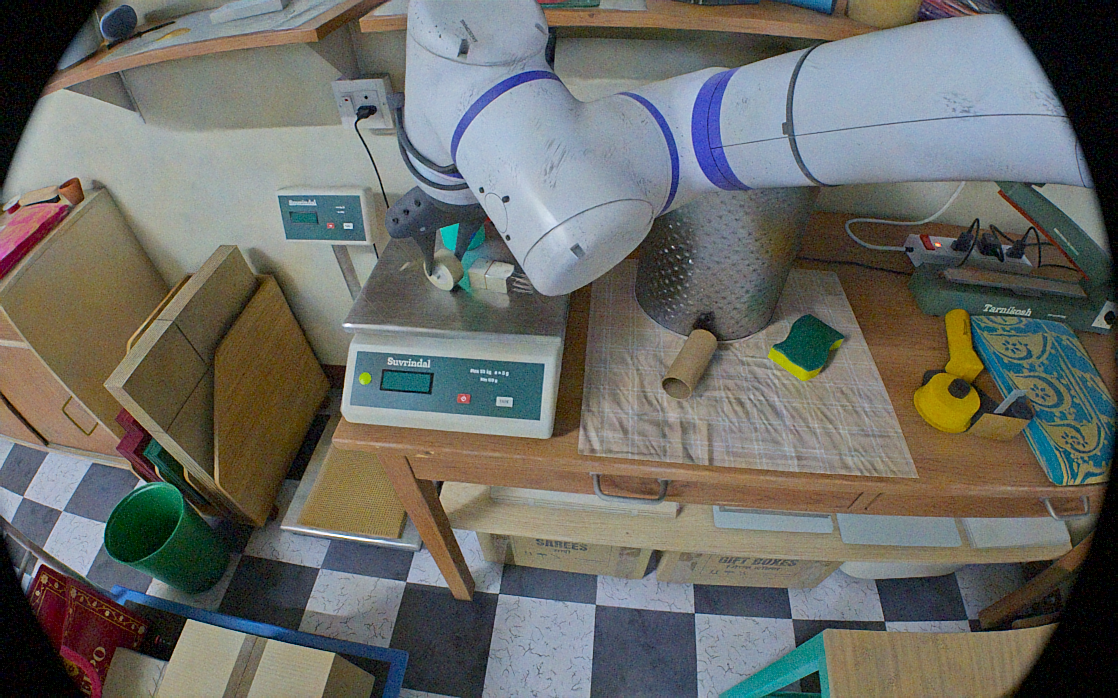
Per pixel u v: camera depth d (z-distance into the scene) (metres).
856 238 0.923
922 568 1.145
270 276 1.325
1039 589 0.934
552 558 1.225
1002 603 1.054
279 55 0.912
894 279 0.848
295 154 1.075
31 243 0.997
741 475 0.603
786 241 0.628
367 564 1.310
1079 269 0.695
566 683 1.110
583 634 1.183
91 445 1.426
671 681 1.104
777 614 1.192
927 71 0.208
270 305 1.328
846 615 1.177
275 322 1.356
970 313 0.763
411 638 1.182
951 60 0.198
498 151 0.318
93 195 1.150
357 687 0.919
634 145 0.330
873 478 0.590
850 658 0.592
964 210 0.975
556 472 0.709
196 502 1.303
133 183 1.166
